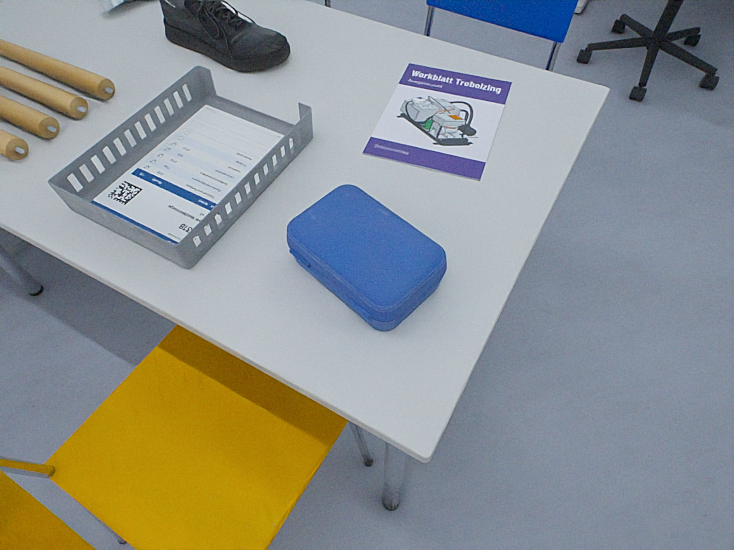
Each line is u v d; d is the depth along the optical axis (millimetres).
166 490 842
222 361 971
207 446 880
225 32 1008
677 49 2124
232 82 1022
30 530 588
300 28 1130
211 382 947
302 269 756
